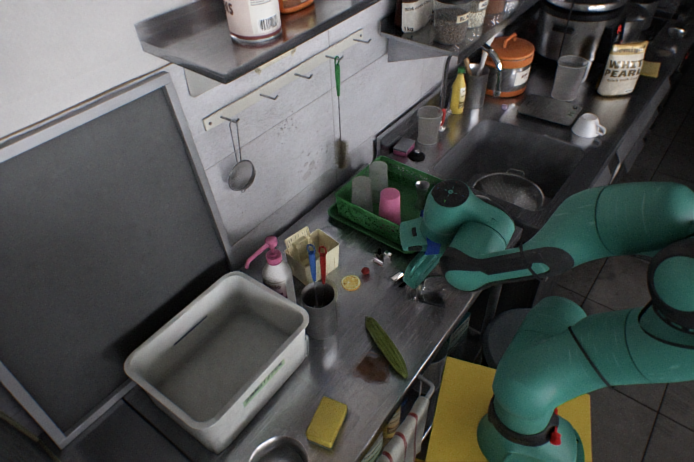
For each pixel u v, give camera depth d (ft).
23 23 2.745
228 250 4.414
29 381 3.418
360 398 3.944
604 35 7.484
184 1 3.437
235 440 3.735
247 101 4.203
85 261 3.460
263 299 4.194
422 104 6.692
